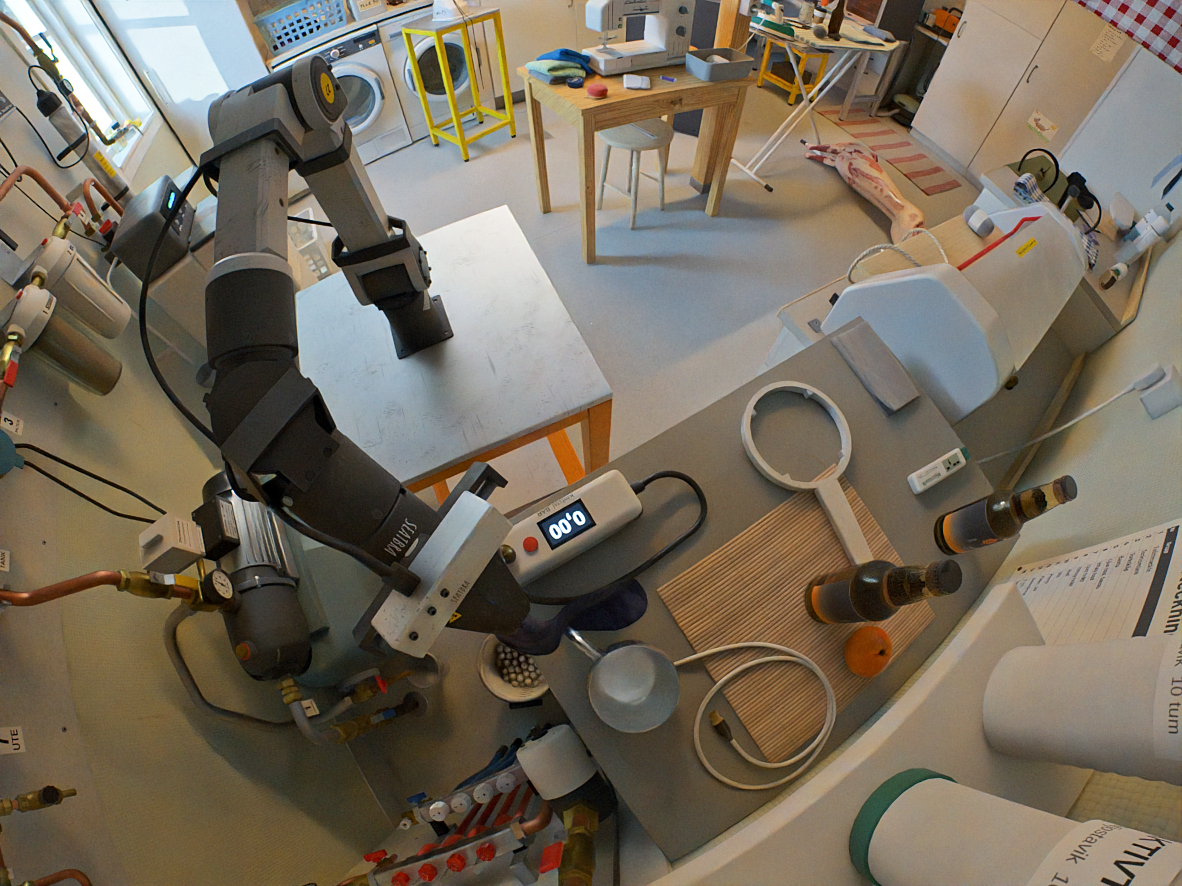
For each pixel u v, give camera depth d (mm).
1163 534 202
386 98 1925
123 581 401
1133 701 70
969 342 516
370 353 603
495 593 295
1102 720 80
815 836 135
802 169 2182
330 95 233
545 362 593
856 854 122
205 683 653
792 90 2441
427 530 254
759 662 433
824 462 534
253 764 637
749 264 1832
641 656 447
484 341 607
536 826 464
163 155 1170
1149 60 459
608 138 1517
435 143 2238
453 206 2003
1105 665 92
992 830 75
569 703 428
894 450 540
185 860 328
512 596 303
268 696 833
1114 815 87
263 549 777
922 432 551
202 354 1248
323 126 240
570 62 1168
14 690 224
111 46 707
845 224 1988
